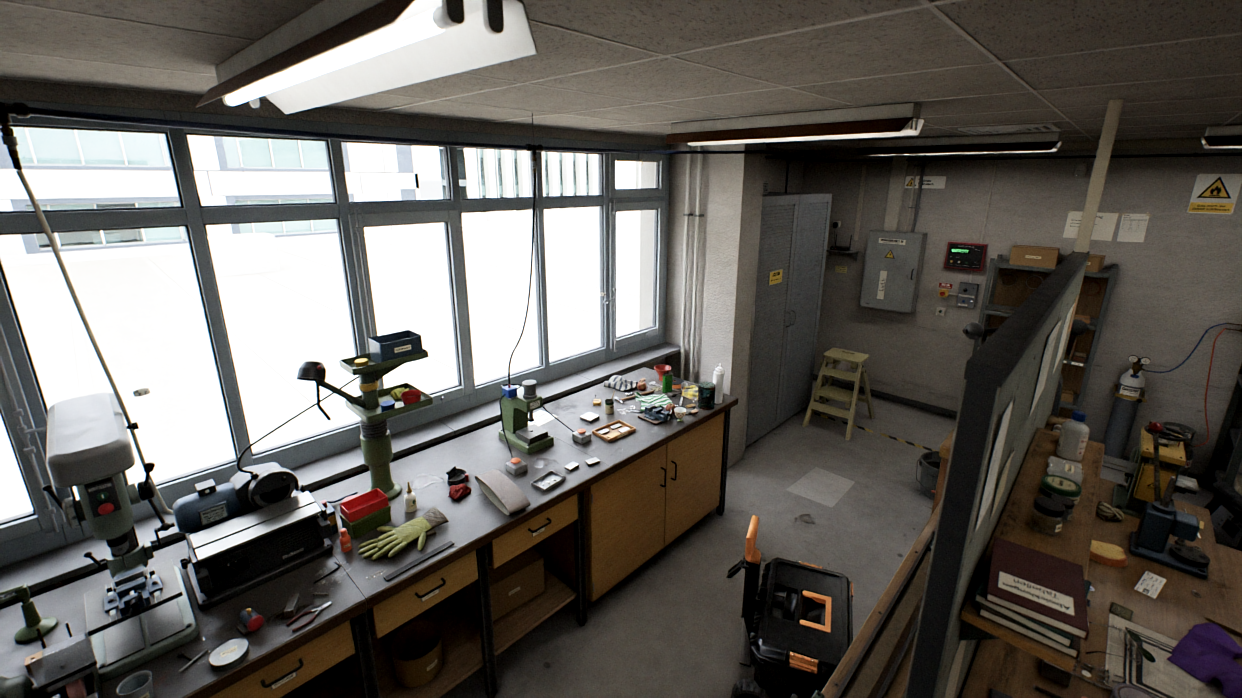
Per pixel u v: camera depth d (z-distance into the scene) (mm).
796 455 4368
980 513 916
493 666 2284
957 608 965
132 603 1456
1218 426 3861
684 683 2395
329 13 884
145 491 1564
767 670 2120
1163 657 1513
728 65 1408
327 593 1761
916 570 1915
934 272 4952
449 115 2603
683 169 3943
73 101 1759
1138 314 4042
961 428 861
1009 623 952
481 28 803
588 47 1218
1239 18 975
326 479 2399
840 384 5793
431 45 907
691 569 3091
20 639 1572
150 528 2043
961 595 973
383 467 2261
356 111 2385
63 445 1389
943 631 945
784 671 2098
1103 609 1682
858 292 5475
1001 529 1224
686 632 2663
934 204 4845
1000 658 1508
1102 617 1652
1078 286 2004
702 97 1959
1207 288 3767
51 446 1391
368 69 1092
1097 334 3963
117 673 1468
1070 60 1326
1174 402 3997
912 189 4927
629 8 936
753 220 3736
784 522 3518
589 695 2337
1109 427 4184
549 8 938
